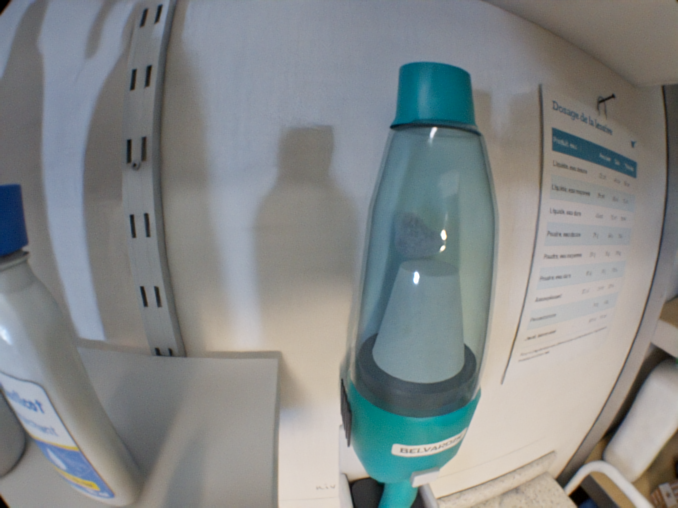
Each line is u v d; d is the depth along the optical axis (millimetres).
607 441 391
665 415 234
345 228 196
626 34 119
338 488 273
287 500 270
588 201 220
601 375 320
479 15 166
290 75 164
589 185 216
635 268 272
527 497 311
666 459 249
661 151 236
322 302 207
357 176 188
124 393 135
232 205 180
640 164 231
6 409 60
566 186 211
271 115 169
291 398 225
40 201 148
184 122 160
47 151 139
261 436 125
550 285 235
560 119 194
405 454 143
